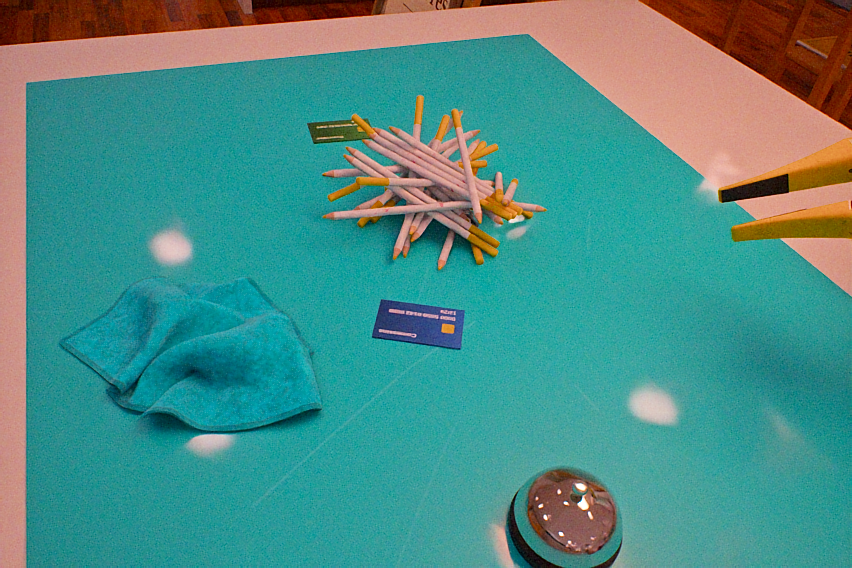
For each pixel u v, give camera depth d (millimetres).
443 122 807
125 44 1104
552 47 1216
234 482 537
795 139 1025
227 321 642
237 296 673
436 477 553
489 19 1292
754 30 3682
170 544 497
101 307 667
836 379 664
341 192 772
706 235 825
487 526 525
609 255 783
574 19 1323
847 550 531
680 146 985
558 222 824
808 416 628
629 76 1148
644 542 524
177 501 522
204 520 512
